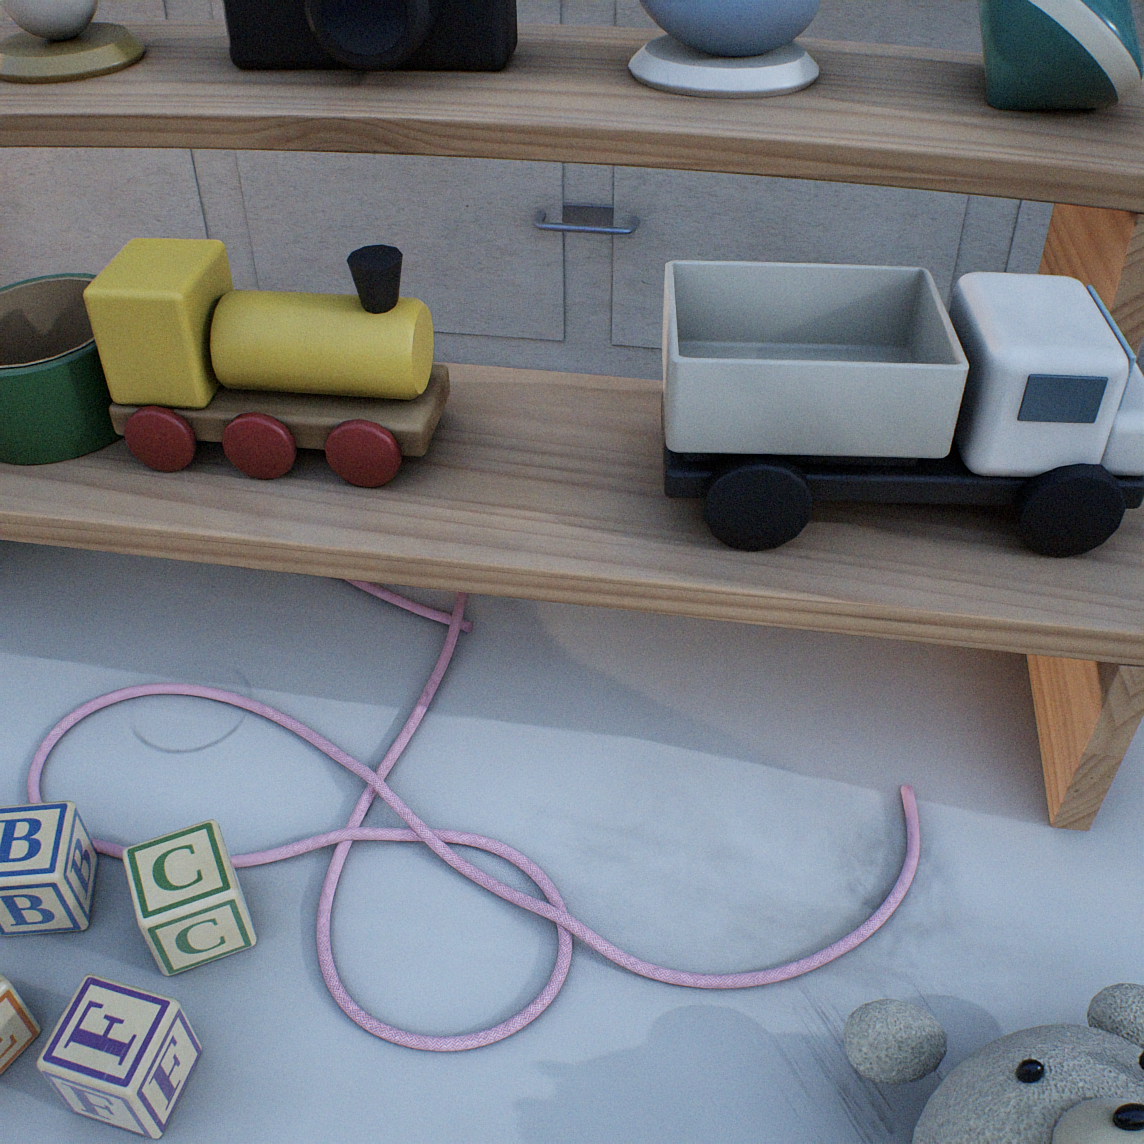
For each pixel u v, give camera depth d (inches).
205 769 21.14
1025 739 21.45
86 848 18.96
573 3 65.42
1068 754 19.42
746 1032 17.30
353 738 21.69
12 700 22.38
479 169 72.91
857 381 16.26
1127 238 18.69
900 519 18.80
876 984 17.84
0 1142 15.87
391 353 18.32
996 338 16.43
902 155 18.38
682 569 17.96
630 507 19.08
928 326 17.87
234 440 19.19
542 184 72.94
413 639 23.59
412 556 18.31
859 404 16.50
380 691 22.55
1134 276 18.94
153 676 22.86
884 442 16.91
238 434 19.10
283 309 18.60
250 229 78.15
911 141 18.51
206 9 68.63
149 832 20.08
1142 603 17.29
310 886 19.30
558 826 20.20
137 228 79.34
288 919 18.82
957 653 23.13
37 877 17.55
